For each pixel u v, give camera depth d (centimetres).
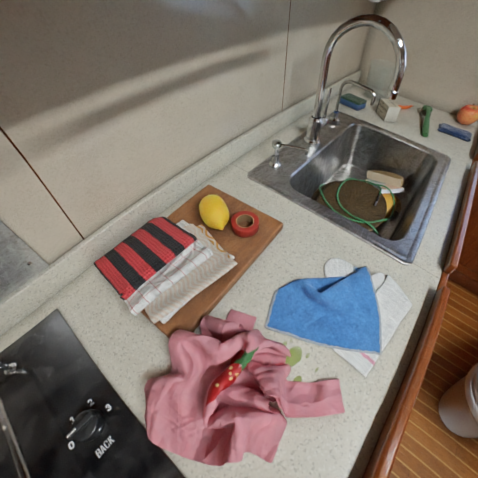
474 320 132.2
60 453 30.9
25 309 42.4
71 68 31.9
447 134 87.6
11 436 27.9
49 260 43.7
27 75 28.9
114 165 45.6
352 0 78.6
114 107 39.7
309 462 31.0
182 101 50.0
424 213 60.2
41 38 28.2
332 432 33.2
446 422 101.5
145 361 39.4
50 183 37.6
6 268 37.6
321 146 77.8
